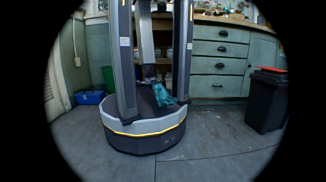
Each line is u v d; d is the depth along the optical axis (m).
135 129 0.514
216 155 0.603
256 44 1.002
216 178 0.470
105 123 0.582
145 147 0.561
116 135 0.545
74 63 1.230
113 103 0.690
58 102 0.925
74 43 1.178
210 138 0.743
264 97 0.696
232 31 0.948
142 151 0.566
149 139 0.549
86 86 1.491
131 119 0.506
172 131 0.604
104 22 1.341
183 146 0.677
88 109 1.111
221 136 0.759
